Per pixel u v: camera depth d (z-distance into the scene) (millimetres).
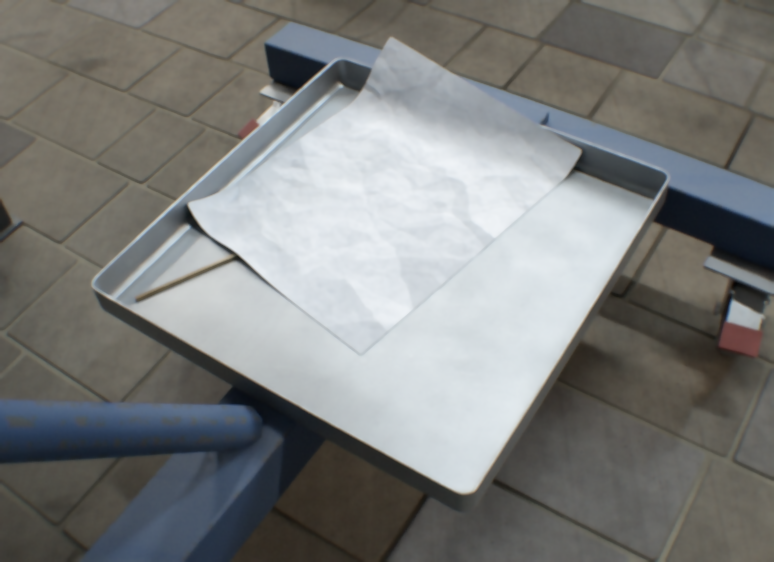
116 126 1109
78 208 1010
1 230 984
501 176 749
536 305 654
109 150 1077
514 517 726
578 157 747
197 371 845
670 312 860
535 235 702
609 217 710
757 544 694
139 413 479
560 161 746
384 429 592
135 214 998
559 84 1113
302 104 811
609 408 792
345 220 724
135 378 844
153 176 1042
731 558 688
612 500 730
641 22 1204
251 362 635
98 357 863
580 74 1125
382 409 602
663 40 1169
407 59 800
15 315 906
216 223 728
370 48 912
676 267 899
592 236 698
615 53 1153
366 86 825
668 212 772
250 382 595
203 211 730
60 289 927
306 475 764
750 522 708
